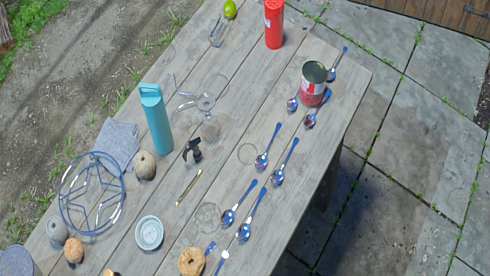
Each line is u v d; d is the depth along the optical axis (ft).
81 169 4.918
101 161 4.873
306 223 7.289
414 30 9.207
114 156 4.870
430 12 9.021
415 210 7.280
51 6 9.995
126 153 4.874
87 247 4.473
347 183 7.592
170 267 4.364
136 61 9.065
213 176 4.823
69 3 10.081
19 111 8.652
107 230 4.562
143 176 4.721
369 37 9.120
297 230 7.239
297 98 5.253
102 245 4.483
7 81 9.065
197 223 4.578
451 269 6.734
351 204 7.407
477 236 6.955
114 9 9.853
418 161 7.714
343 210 7.381
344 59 5.504
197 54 5.627
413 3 9.021
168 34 9.187
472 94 8.362
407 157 7.762
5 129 8.453
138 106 5.293
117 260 4.406
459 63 8.750
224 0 6.064
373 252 6.988
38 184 7.807
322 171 4.797
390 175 7.595
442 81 8.532
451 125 8.039
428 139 7.917
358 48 8.988
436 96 8.387
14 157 8.100
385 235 7.110
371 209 7.343
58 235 4.331
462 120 8.083
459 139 7.887
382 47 8.985
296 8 9.587
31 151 8.157
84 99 8.689
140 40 9.337
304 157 4.886
